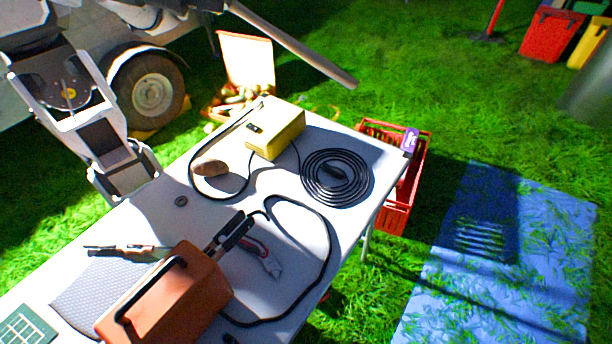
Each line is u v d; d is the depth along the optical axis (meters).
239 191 0.881
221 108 2.172
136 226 0.831
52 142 2.111
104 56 1.779
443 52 2.601
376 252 1.481
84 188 1.784
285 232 0.802
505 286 1.377
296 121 0.962
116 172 0.965
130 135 2.049
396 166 0.930
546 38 2.384
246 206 0.859
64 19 0.666
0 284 1.463
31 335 0.663
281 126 0.937
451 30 2.889
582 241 1.485
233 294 0.682
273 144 0.907
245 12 0.547
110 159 0.958
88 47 1.706
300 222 0.819
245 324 0.651
